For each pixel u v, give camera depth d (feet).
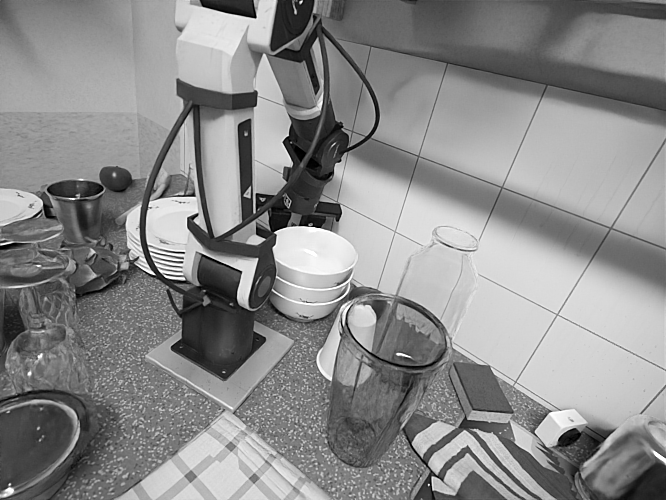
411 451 1.430
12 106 2.932
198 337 1.543
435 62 1.682
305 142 1.707
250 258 1.298
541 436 1.570
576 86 1.391
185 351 1.570
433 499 1.279
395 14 1.760
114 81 3.382
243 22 0.926
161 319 1.773
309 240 2.066
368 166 2.055
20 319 1.612
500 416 1.598
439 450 1.397
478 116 1.623
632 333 1.463
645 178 1.319
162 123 3.384
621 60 1.293
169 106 3.235
